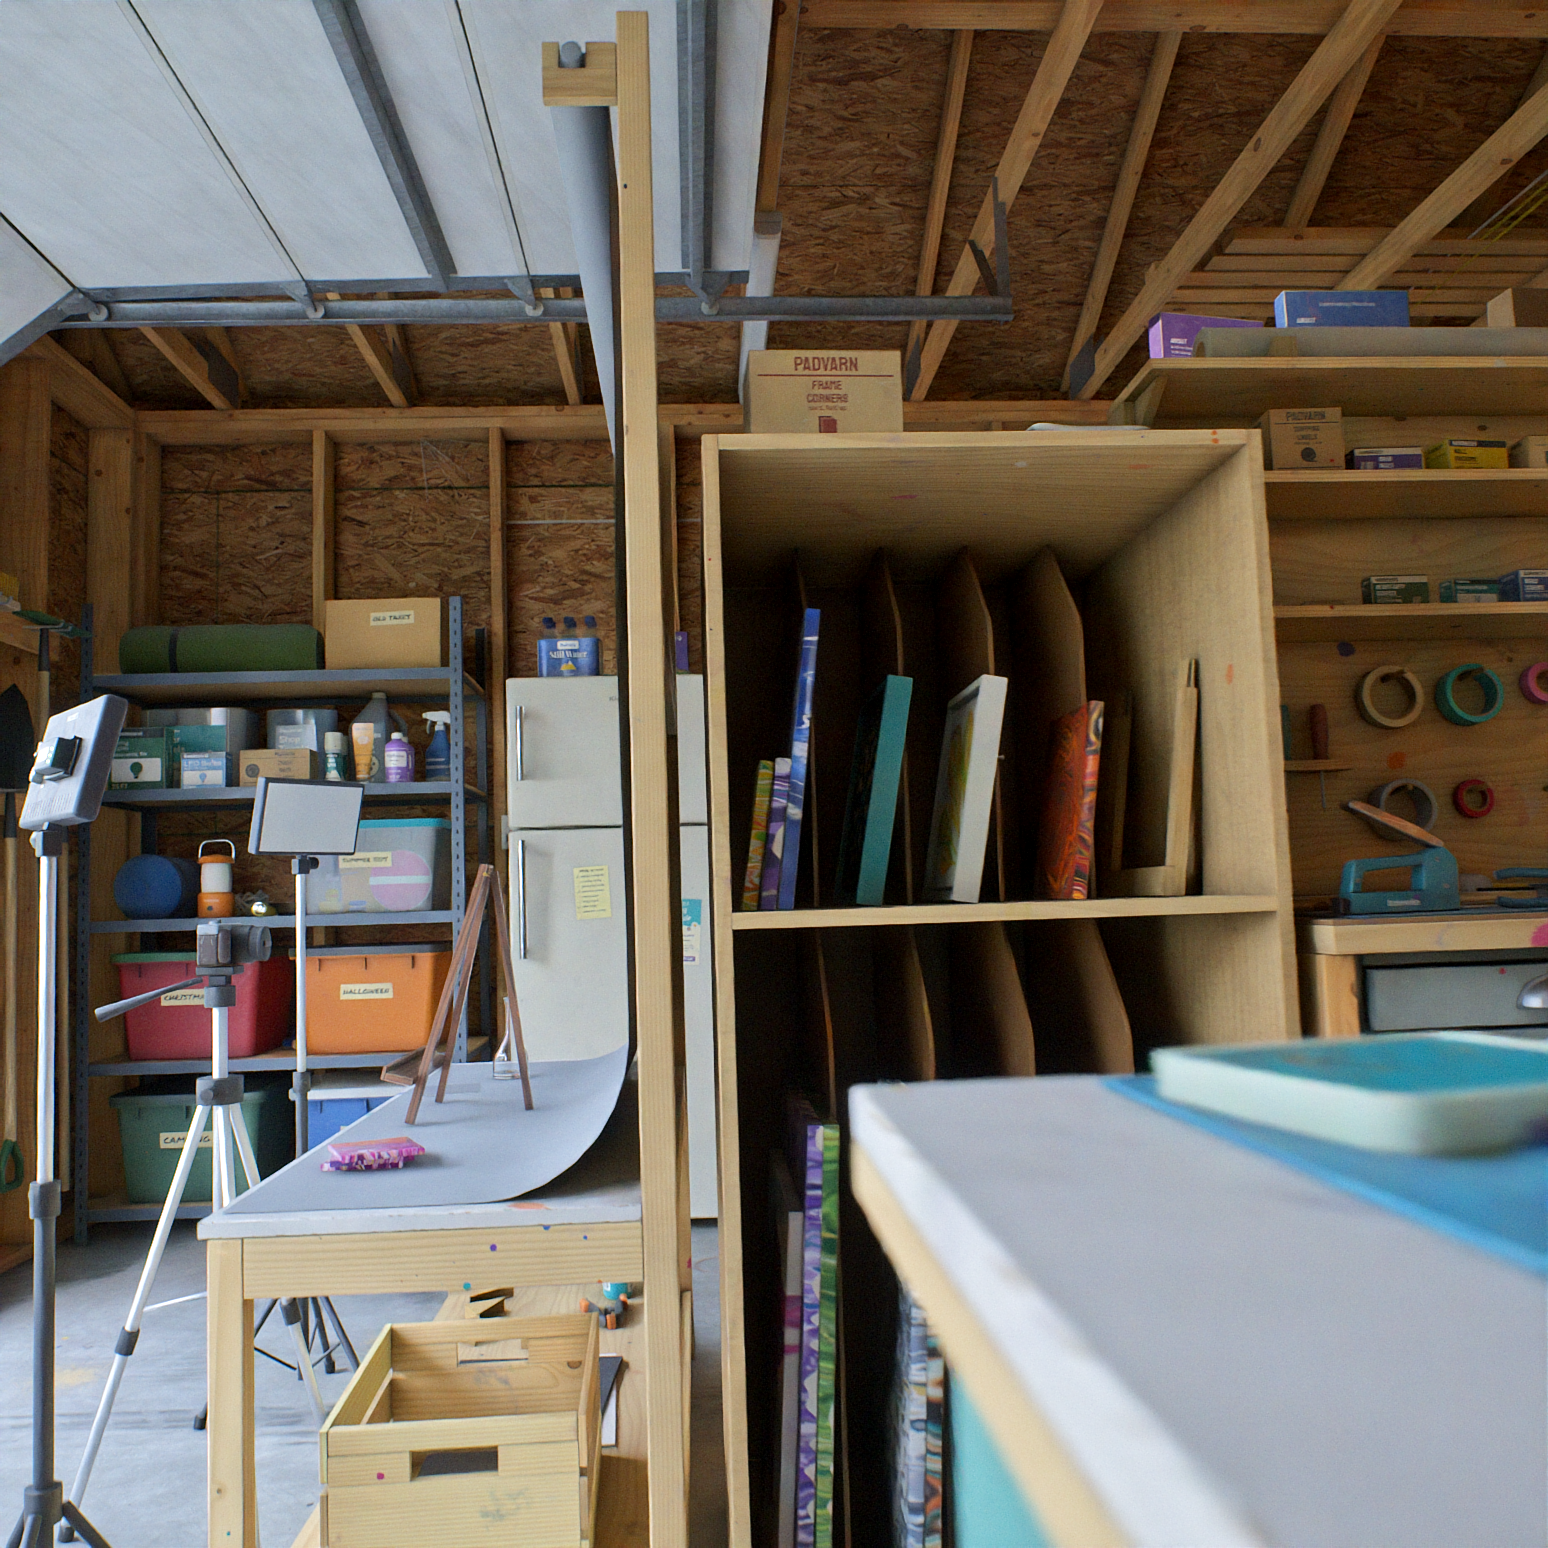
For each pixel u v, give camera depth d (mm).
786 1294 1553
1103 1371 179
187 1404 2611
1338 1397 166
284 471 4827
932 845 1934
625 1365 2297
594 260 1993
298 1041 2639
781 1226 1665
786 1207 1595
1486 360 2096
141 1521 2104
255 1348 2544
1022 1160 320
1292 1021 1508
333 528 4803
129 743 4130
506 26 2321
